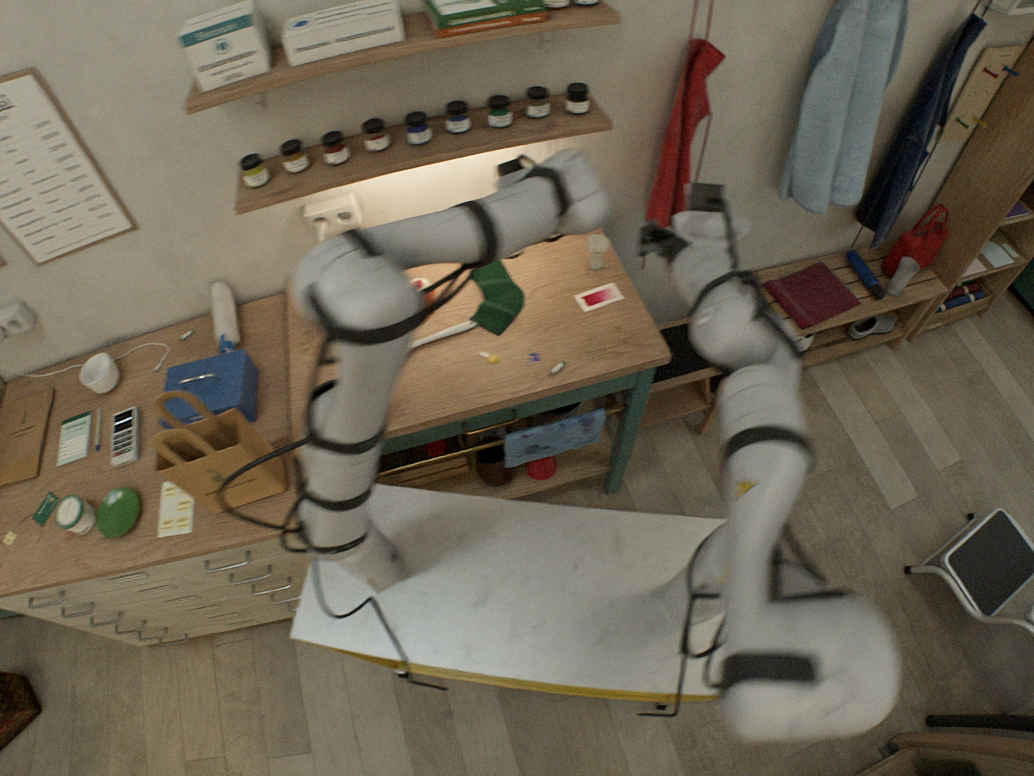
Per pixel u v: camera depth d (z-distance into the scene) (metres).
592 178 0.622
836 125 1.304
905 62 1.353
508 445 1.461
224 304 1.344
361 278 0.439
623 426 1.582
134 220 1.151
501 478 1.738
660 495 1.998
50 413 1.286
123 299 1.319
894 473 1.977
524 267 1.422
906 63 1.357
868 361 2.280
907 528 1.847
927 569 1.635
